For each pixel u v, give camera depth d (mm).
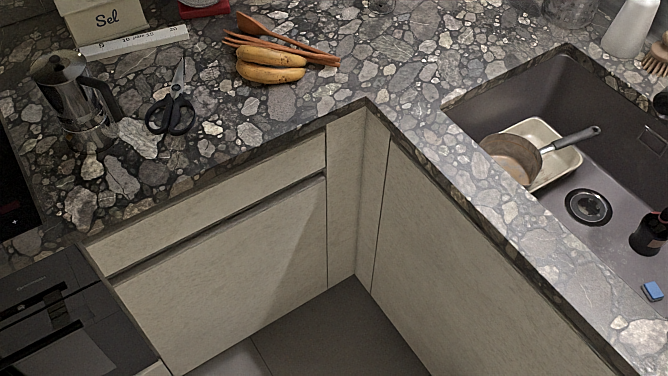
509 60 1157
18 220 904
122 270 1063
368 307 1790
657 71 1133
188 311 1310
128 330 1222
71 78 870
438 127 1041
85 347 1317
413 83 1113
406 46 1182
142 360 1350
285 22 1228
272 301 1531
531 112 1345
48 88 868
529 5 1273
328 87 1104
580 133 1205
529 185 1145
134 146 1007
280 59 1077
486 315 1103
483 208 930
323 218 1369
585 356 879
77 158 989
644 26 1105
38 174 967
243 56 1086
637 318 814
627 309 822
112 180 960
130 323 1207
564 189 1232
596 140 1249
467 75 1128
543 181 1236
